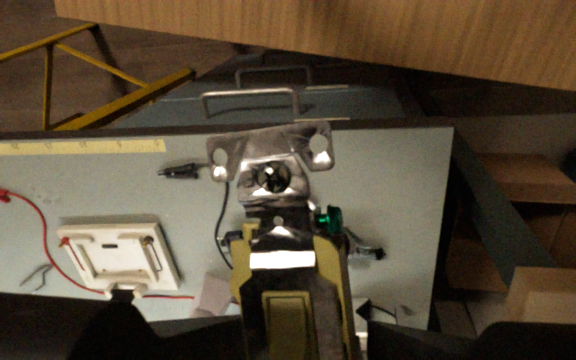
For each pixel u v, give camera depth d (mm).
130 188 452
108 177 449
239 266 92
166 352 58
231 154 87
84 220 493
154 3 488
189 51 1142
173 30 501
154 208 461
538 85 458
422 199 391
